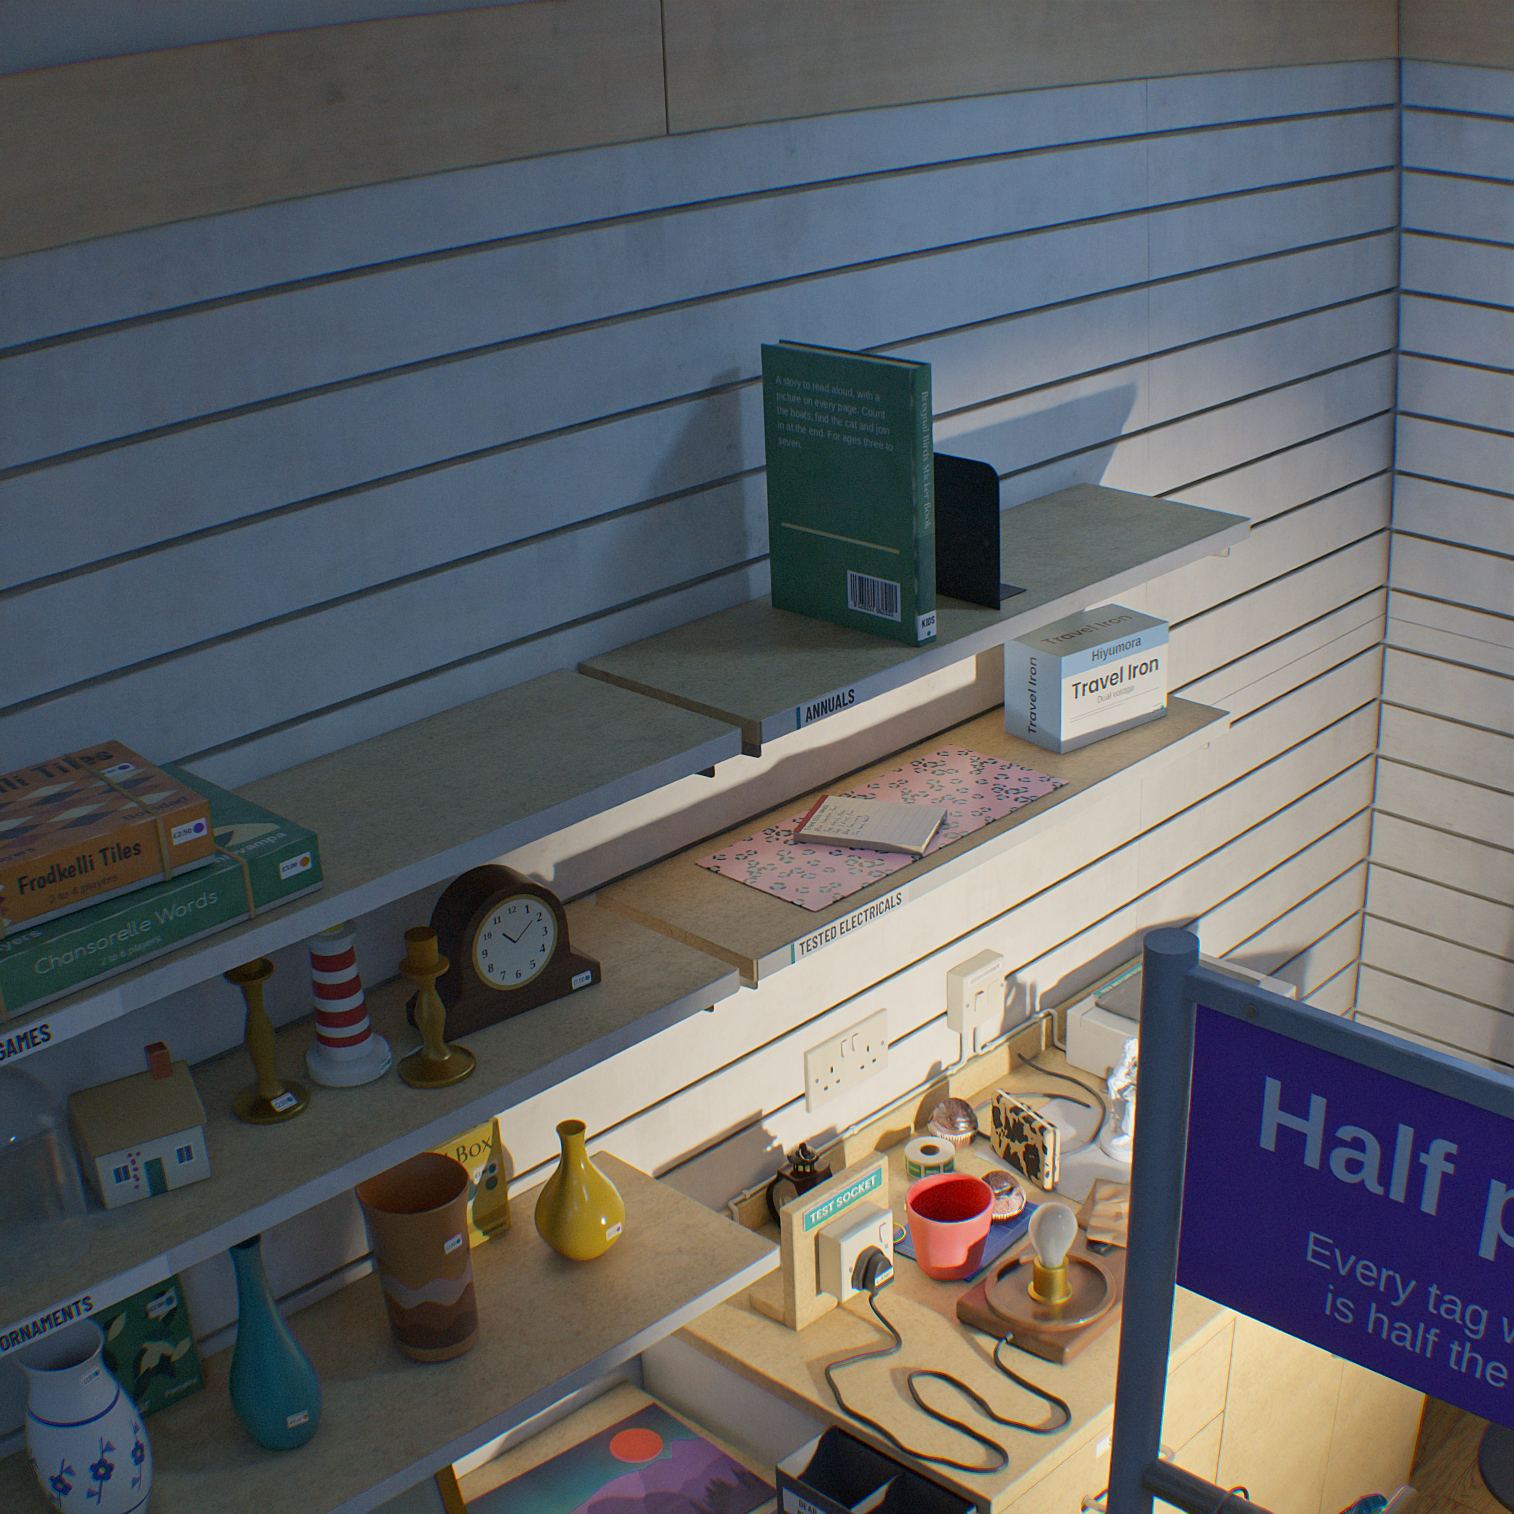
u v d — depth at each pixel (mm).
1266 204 2904
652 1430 2413
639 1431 2412
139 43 1668
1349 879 3579
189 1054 1941
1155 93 2657
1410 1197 1085
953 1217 2531
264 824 1706
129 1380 1915
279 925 1659
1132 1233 1228
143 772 1672
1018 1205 2567
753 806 2426
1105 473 2765
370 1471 1871
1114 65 2562
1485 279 3101
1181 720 2649
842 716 2499
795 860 2321
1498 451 3180
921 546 2136
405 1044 1985
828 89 2218
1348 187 3060
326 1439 1914
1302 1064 1115
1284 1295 1170
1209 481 2954
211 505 1822
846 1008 2640
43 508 1701
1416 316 3213
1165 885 3125
